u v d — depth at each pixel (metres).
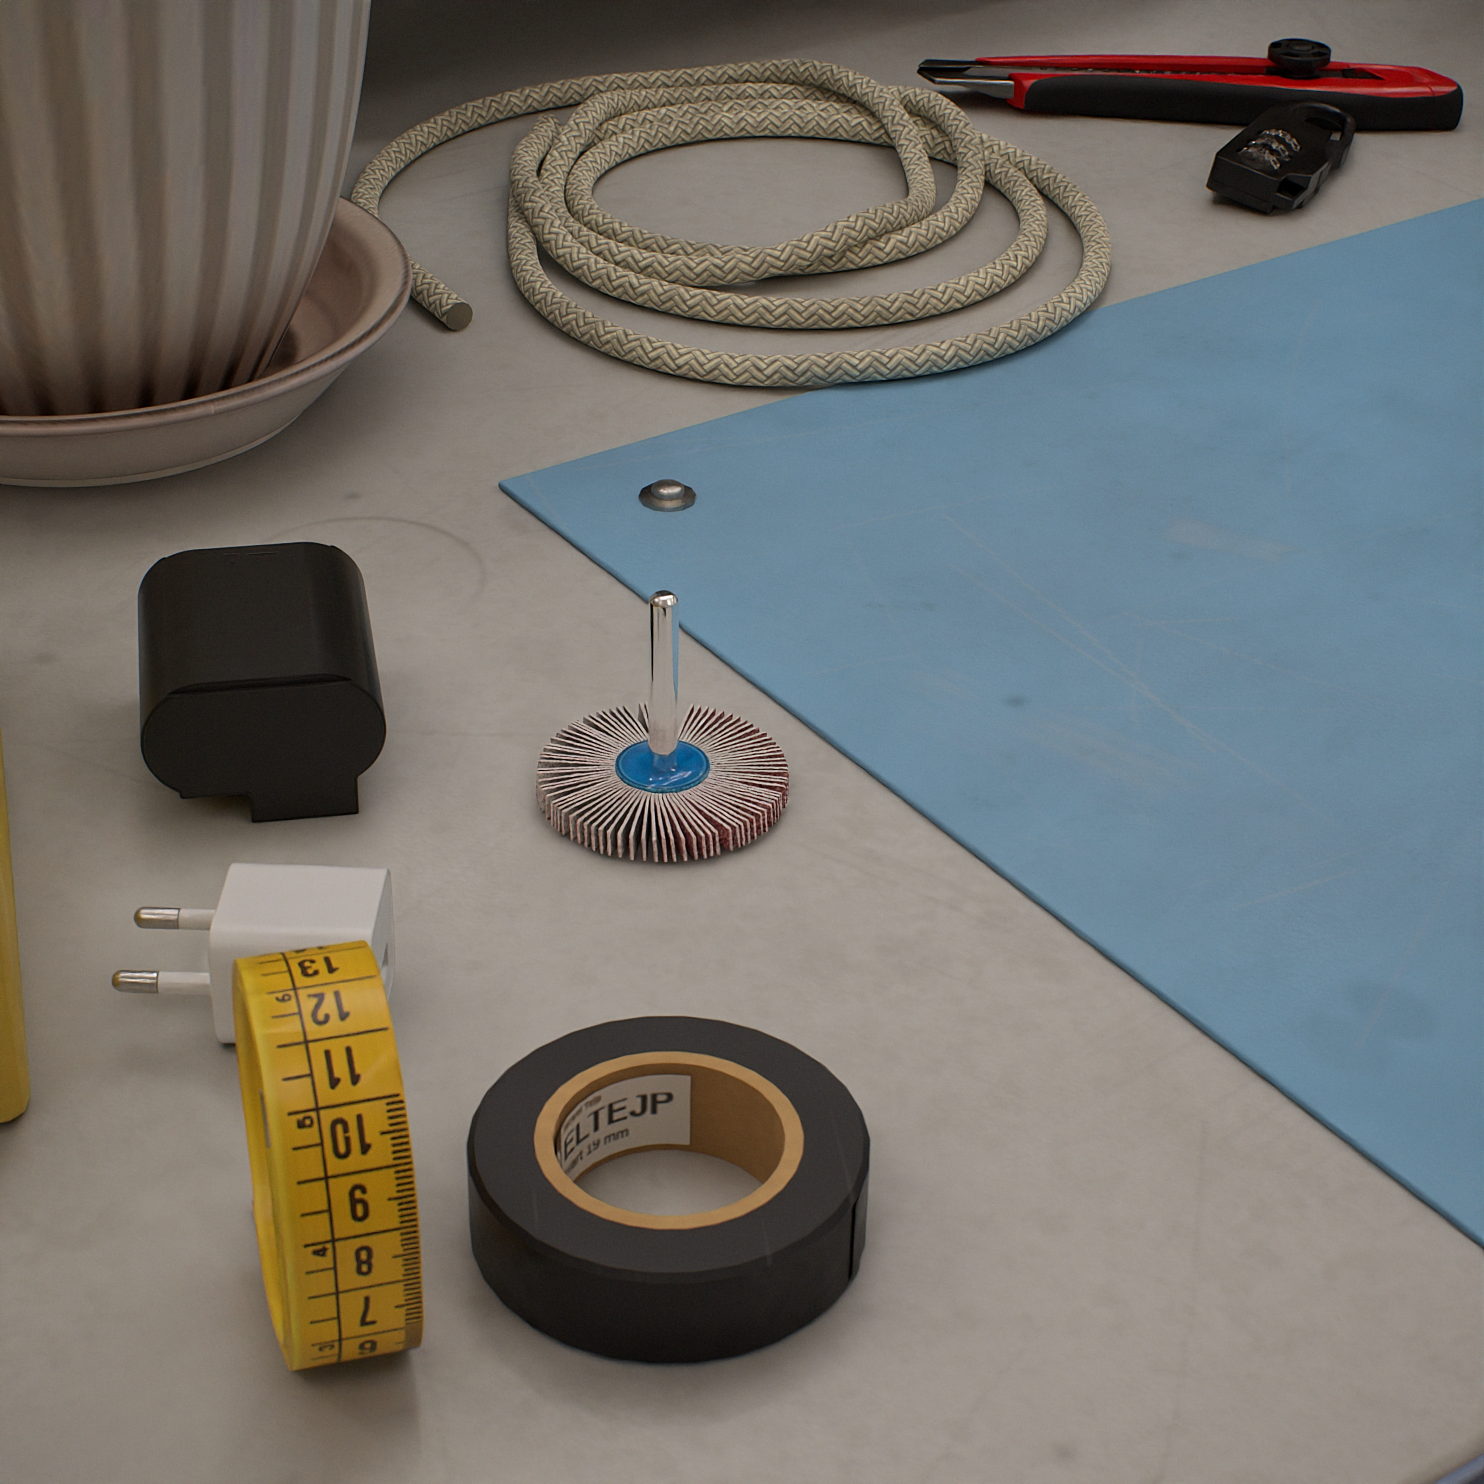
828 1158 0.463
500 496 0.694
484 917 0.548
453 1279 0.465
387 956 0.524
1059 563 0.667
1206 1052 0.518
